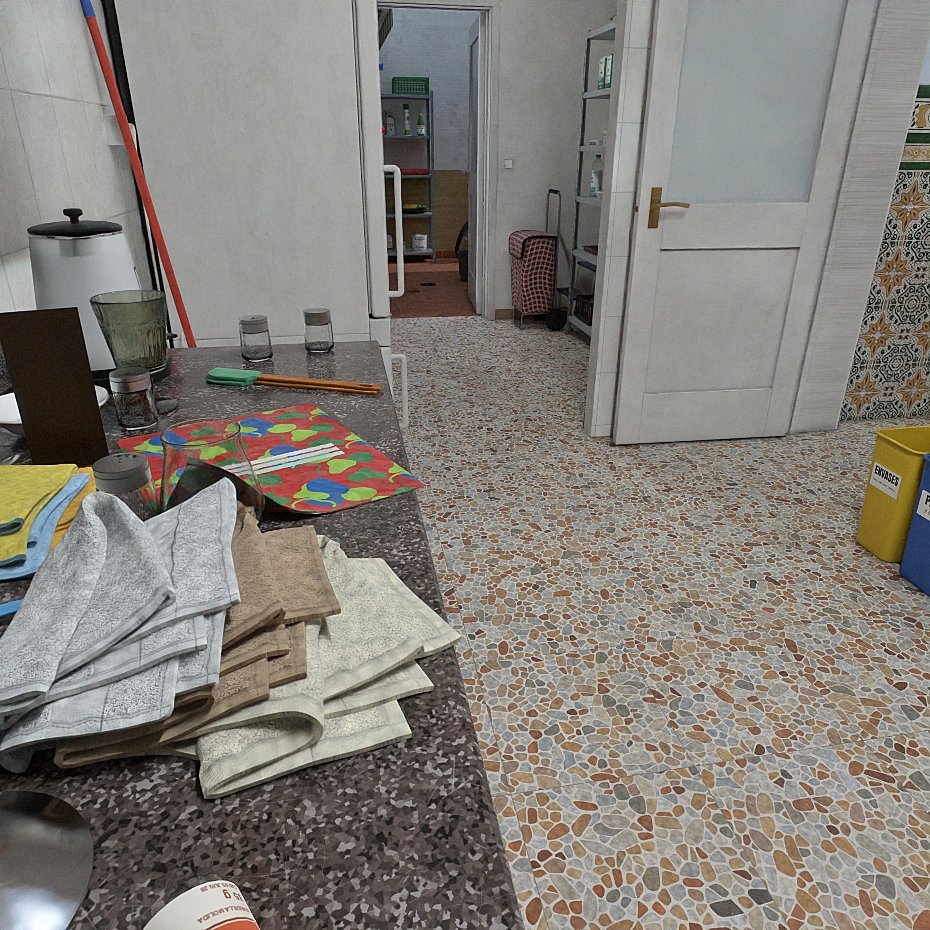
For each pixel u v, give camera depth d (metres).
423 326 5.163
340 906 0.329
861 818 1.407
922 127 2.912
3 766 0.392
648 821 1.397
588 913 1.229
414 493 0.722
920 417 3.501
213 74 1.819
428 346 4.655
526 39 4.649
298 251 2.035
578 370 4.186
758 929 1.206
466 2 4.489
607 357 3.088
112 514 0.512
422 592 0.560
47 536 0.592
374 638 0.475
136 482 0.609
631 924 1.212
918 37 2.662
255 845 0.358
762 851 1.340
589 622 1.978
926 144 2.946
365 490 0.721
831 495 2.710
